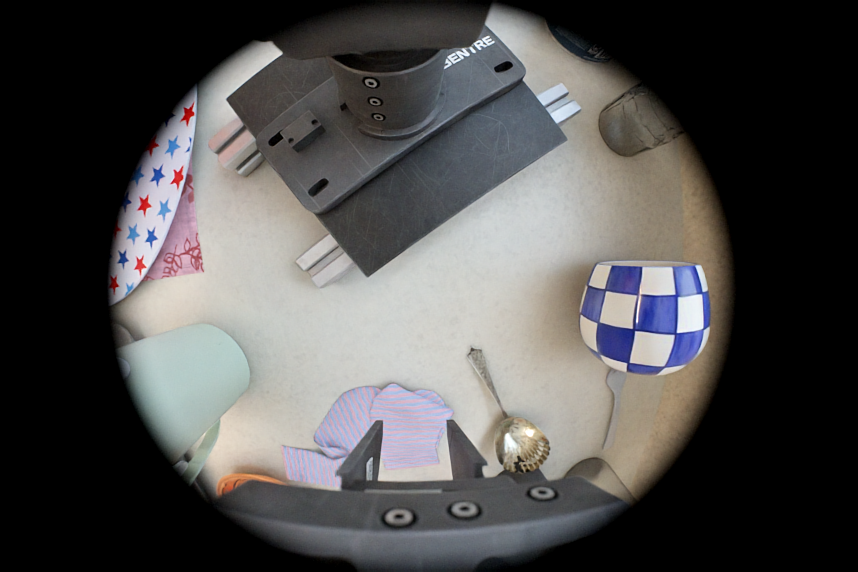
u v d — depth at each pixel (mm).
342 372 215
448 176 155
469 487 61
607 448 252
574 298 213
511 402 230
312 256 166
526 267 205
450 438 120
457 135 150
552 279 209
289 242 192
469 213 195
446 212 159
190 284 193
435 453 232
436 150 151
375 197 155
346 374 215
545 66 173
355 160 141
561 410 236
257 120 140
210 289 195
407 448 221
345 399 218
